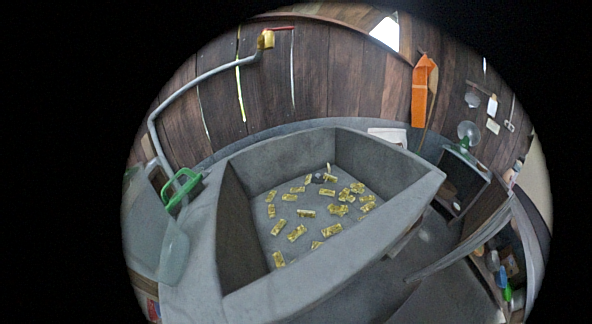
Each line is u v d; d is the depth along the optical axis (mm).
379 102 475
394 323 374
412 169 282
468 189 859
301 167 490
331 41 123
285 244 317
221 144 245
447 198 955
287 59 148
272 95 240
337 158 546
